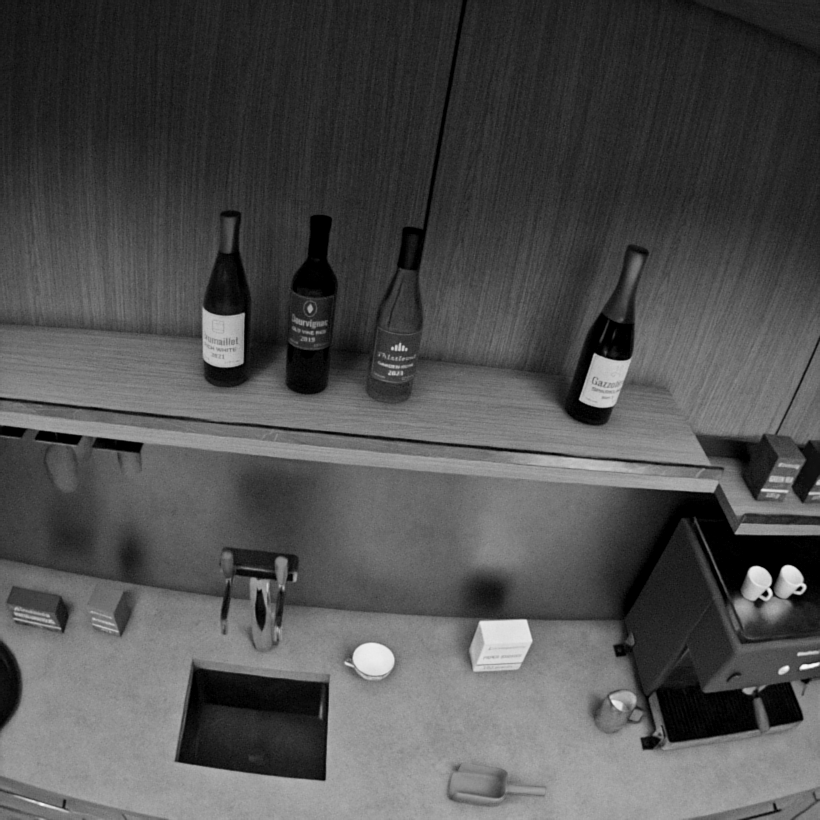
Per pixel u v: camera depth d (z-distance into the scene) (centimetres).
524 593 169.3
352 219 111.6
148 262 113.6
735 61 93.8
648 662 155.9
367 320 123.3
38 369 106.2
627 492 150.0
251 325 122.7
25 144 96.9
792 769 137.6
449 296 121.1
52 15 83.2
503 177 108.0
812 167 105.1
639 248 101.8
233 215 95.8
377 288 119.6
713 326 126.1
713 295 122.0
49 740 119.7
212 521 150.3
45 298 115.9
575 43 93.7
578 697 156.4
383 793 128.5
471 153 105.4
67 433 101.7
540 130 103.1
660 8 89.0
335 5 89.0
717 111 99.9
